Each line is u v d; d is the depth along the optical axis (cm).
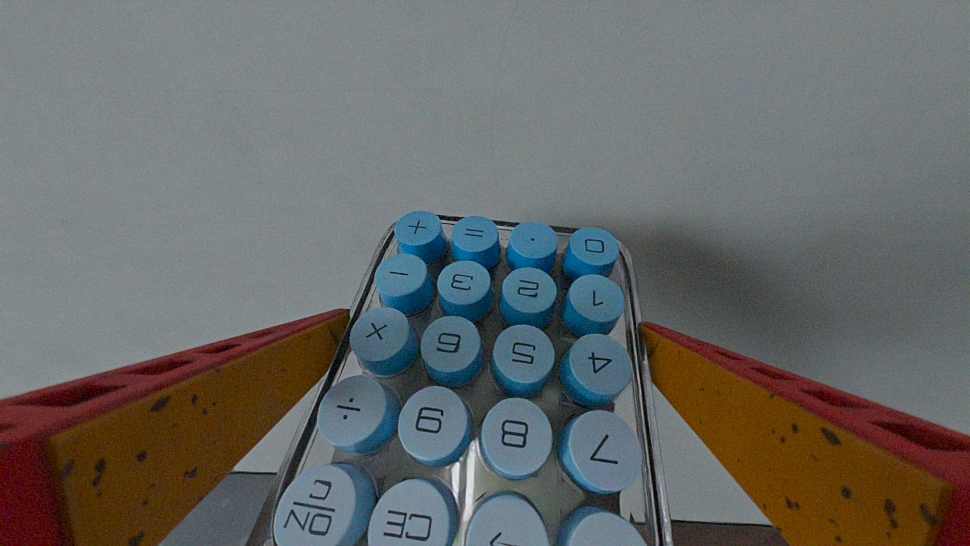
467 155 15.1
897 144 13.7
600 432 7.0
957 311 17.7
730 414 5.8
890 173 14.3
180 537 26.9
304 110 14.5
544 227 10.4
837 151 14.0
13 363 25.2
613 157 14.7
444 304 9.3
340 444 6.9
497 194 15.9
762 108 13.4
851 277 17.0
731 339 19.6
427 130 14.6
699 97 13.3
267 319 21.1
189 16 13.0
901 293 17.3
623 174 15.1
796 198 15.1
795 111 13.4
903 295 17.4
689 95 13.3
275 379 6.4
